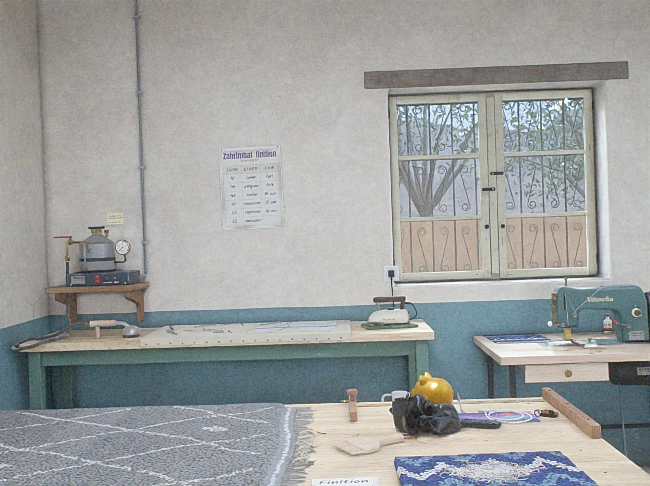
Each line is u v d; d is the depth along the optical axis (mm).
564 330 3711
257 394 4125
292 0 4092
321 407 2341
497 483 1527
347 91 4090
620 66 4044
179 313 4131
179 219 4122
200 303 4127
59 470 1715
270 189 4104
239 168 4106
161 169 4121
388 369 4106
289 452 1843
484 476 1566
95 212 4133
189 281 4127
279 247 4111
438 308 4094
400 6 4077
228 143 4111
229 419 2139
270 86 4100
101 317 4140
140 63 4116
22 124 3878
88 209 4134
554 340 3803
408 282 4294
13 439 2002
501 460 1676
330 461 1779
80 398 4150
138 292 4027
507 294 4085
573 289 3658
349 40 4086
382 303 4102
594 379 3374
